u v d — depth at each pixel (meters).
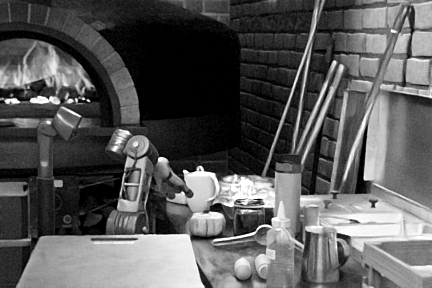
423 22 3.082
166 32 4.340
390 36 3.217
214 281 2.324
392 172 3.264
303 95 4.198
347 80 3.888
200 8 6.426
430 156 2.946
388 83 3.430
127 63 4.187
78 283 1.511
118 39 4.155
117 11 4.289
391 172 3.273
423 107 3.018
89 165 4.133
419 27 3.116
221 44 4.670
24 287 1.483
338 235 2.528
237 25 6.183
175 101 4.393
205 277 2.374
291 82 4.774
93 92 5.447
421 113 3.032
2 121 4.083
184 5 6.409
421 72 3.095
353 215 3.041
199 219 2.817
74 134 2.727
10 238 2.483
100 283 1.513
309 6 4.446
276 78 5.126
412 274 1.560
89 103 5.318
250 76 5.816
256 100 5.624
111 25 4.164
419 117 3.047
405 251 1.797
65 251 1.733
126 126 3.988
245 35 5.928
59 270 1.593
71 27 3.988
